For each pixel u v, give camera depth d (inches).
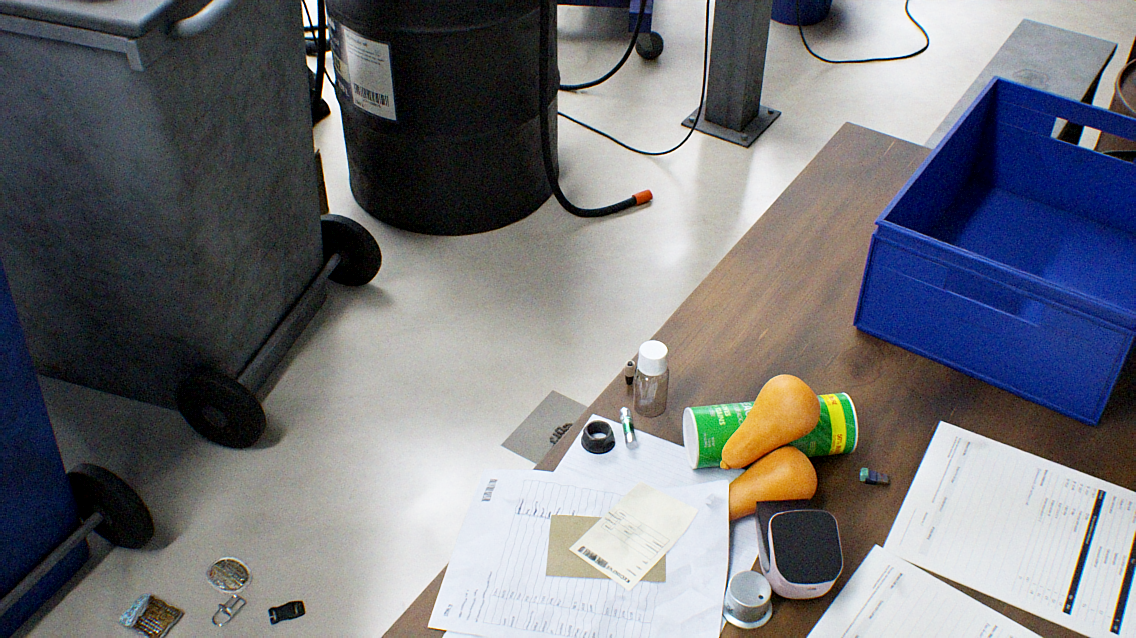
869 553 48.14
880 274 55.65
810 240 63.72
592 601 46.34
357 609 87.87
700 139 135.27
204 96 84.46
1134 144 90.77
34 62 79.27
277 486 96.67
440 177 116.81
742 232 122.30
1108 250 62.80
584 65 147.65
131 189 84.81
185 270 89.61
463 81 110.13
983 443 52.71
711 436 49.92
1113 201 63.49
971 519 49.51
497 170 118.10
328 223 110.73
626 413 53.33
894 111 139.93
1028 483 50.99
